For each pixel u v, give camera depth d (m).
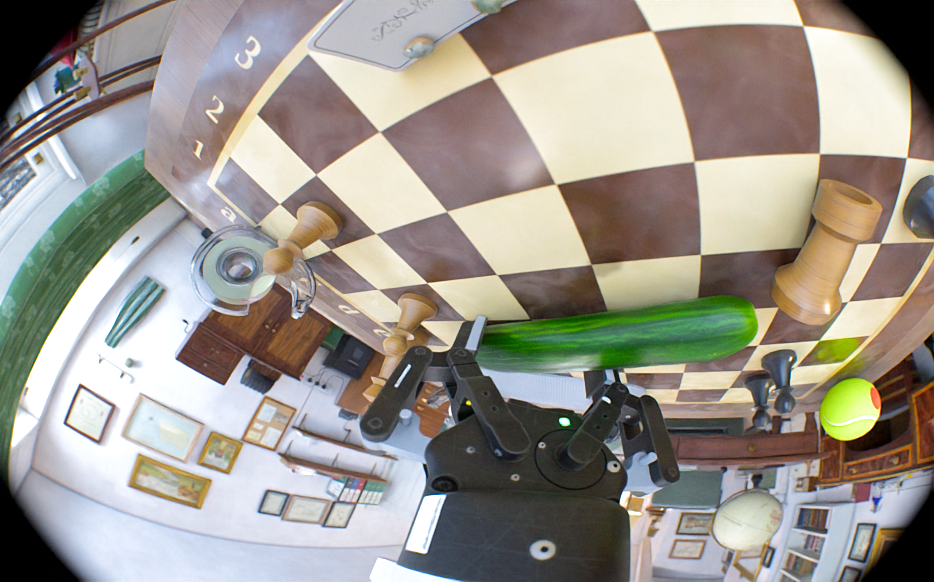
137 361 1.292
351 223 0.153
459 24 0.051
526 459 0.095
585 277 0.139
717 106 0.051
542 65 0.060
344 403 2.679
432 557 0.050
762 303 0.107
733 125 0.053
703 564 1.976
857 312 0.075
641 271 0.123
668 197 0.086
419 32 0.052
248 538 1.505
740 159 0.061
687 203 0.085
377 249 0.169
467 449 0.096
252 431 1.974
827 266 0.053
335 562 1.829
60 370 0.677
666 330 0.113
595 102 0.066
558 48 0.054
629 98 0.061
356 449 2.586
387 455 3.018
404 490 2.832
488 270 0.157
